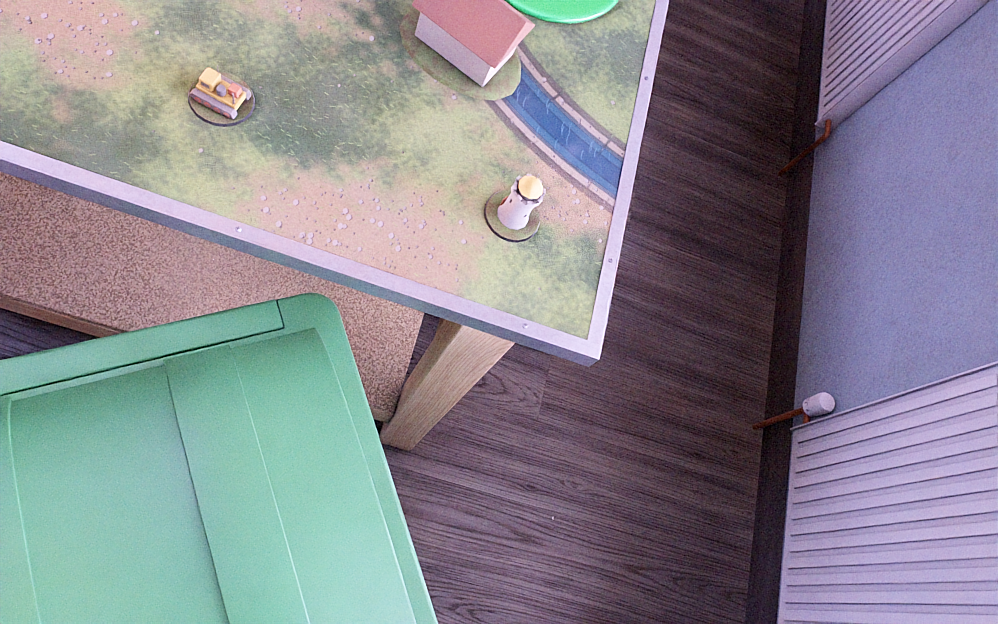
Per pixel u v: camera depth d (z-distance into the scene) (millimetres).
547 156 817
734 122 2158
